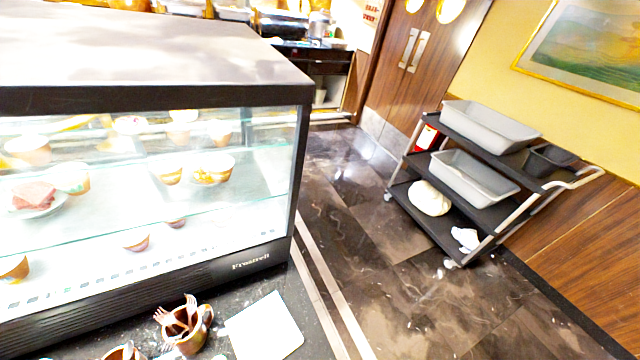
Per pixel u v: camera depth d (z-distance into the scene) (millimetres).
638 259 1284
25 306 500
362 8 2797
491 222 1450
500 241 1773
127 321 650
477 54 1806
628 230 1296
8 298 505
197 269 643
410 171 2585
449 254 1660
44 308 502
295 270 843
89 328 601
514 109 1663
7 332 490
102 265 587
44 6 539
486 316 1508
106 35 450
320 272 1555
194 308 587
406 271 1665
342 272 1580
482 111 1668
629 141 1246
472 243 1699
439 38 2083
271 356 629
